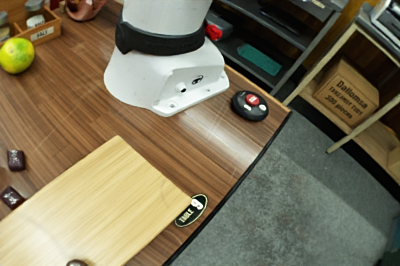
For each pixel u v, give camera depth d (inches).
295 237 43.38
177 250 10.82
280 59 68.83
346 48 57.34
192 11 10.33
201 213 12.31
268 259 39.20
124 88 14.21
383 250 46.59
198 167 13.89
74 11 16.68
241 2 53.34
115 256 7.70
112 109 14.33
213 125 15.96
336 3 38.11
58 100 13.44
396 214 55.73
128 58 12.63
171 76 13.12
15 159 9.95
